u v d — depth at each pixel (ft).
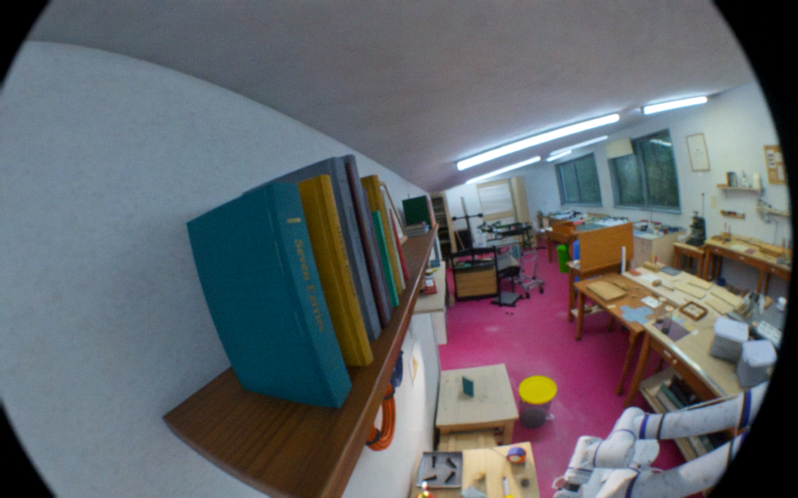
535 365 7.000
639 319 3.755
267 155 1.251
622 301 4.856
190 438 0.374
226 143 0.951
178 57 0.561
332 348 0.557
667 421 0.714
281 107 1.345
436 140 3.513
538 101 2.687
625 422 1.203
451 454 2.715
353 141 2.464
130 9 0.206
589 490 1.252
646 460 0.762
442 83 1.730
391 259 1.286
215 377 0.698
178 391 0.536
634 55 1.152
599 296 5.724
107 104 0.355
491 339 9.649
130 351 0.420
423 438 3.654
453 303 14.447
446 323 12.341
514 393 6.121
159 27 0.367
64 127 0.211
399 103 1.913
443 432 4.636
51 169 0.196
